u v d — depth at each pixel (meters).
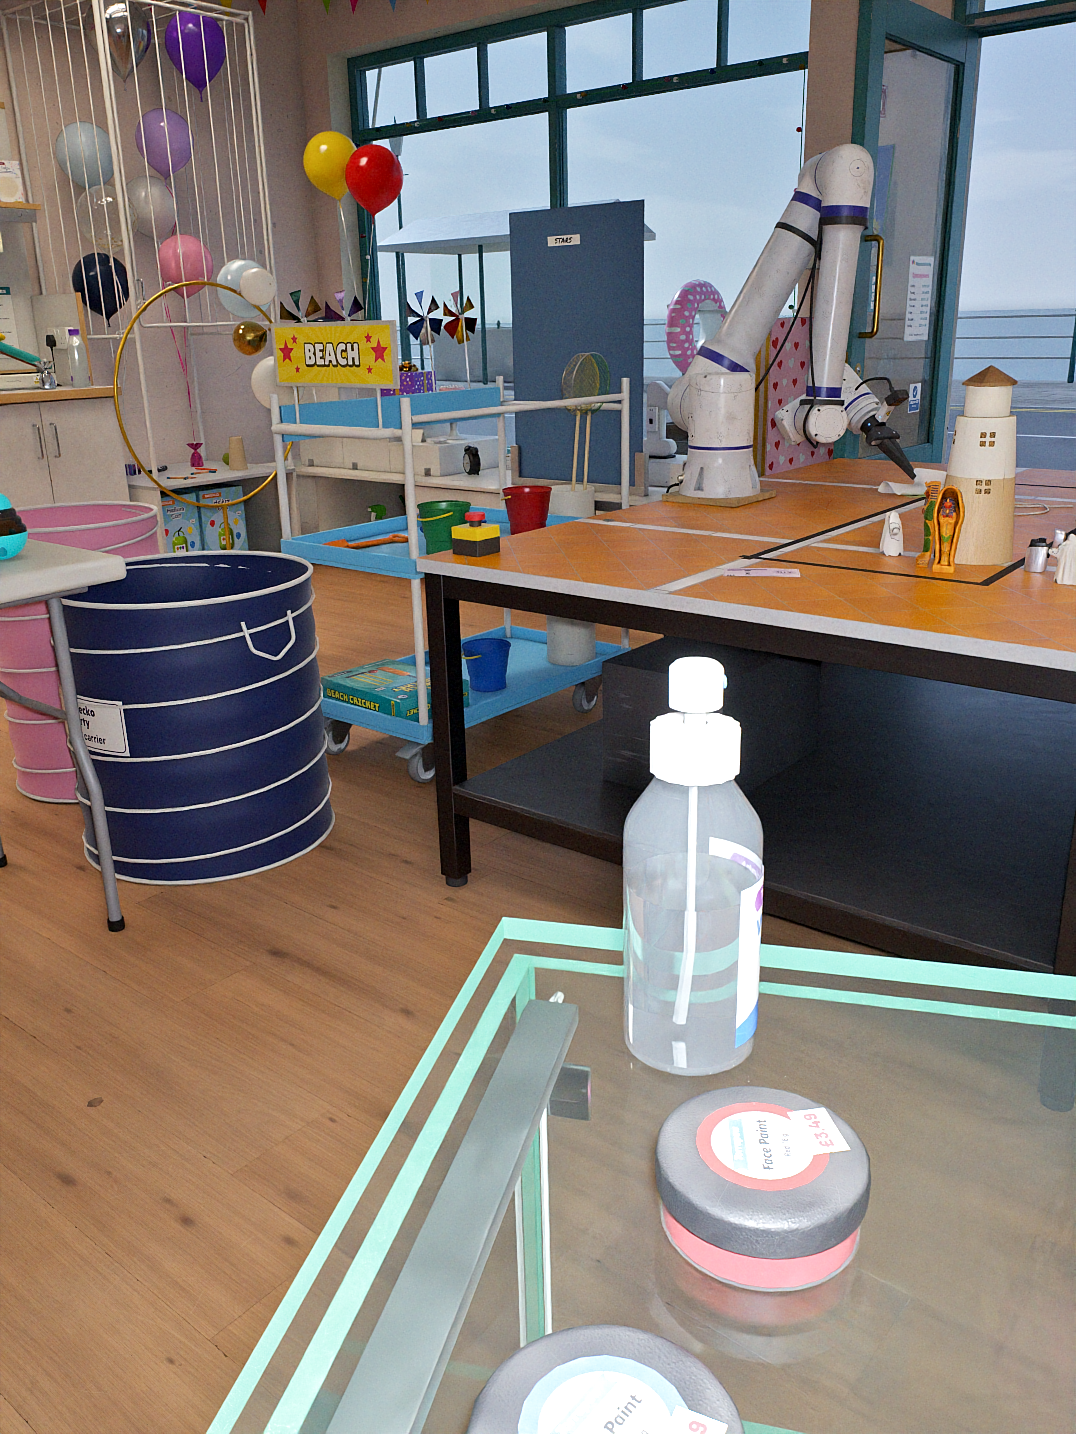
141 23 4.631
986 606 1.785
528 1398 0.245
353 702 3.120
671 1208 0.310
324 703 3.134
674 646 2.417
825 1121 0.327
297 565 2.754
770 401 4.114
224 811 2.488
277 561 2.809
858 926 1.870
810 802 2.270
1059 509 2.624
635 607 1.981
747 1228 0.294
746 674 2.225
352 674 3.215
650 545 2.333
